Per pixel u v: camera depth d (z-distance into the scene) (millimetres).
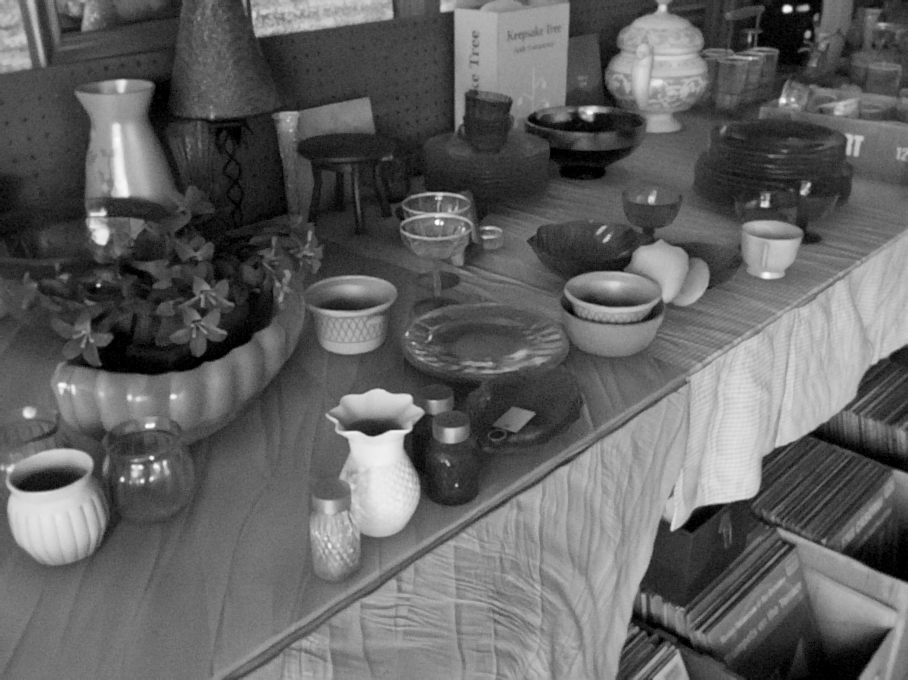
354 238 1518
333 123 1634
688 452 1153
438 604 783
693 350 1147
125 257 997
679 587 1573
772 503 1853
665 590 1598
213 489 892
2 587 770
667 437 1059
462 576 809
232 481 904
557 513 908
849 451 2031
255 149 1560
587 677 997
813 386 1384
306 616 738
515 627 801
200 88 1310
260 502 873
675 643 1564
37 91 1277
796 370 1318
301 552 808
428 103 1815
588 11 2090
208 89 1309
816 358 1360
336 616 744
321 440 969
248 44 1325
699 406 1133
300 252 963
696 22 2702
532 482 915
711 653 1568
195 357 972
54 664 693
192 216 1032
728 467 1264
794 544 1780
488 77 1764
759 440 1260
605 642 1043
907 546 2006
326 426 993
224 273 883
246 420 1007
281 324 1025
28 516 763
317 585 770
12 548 815
